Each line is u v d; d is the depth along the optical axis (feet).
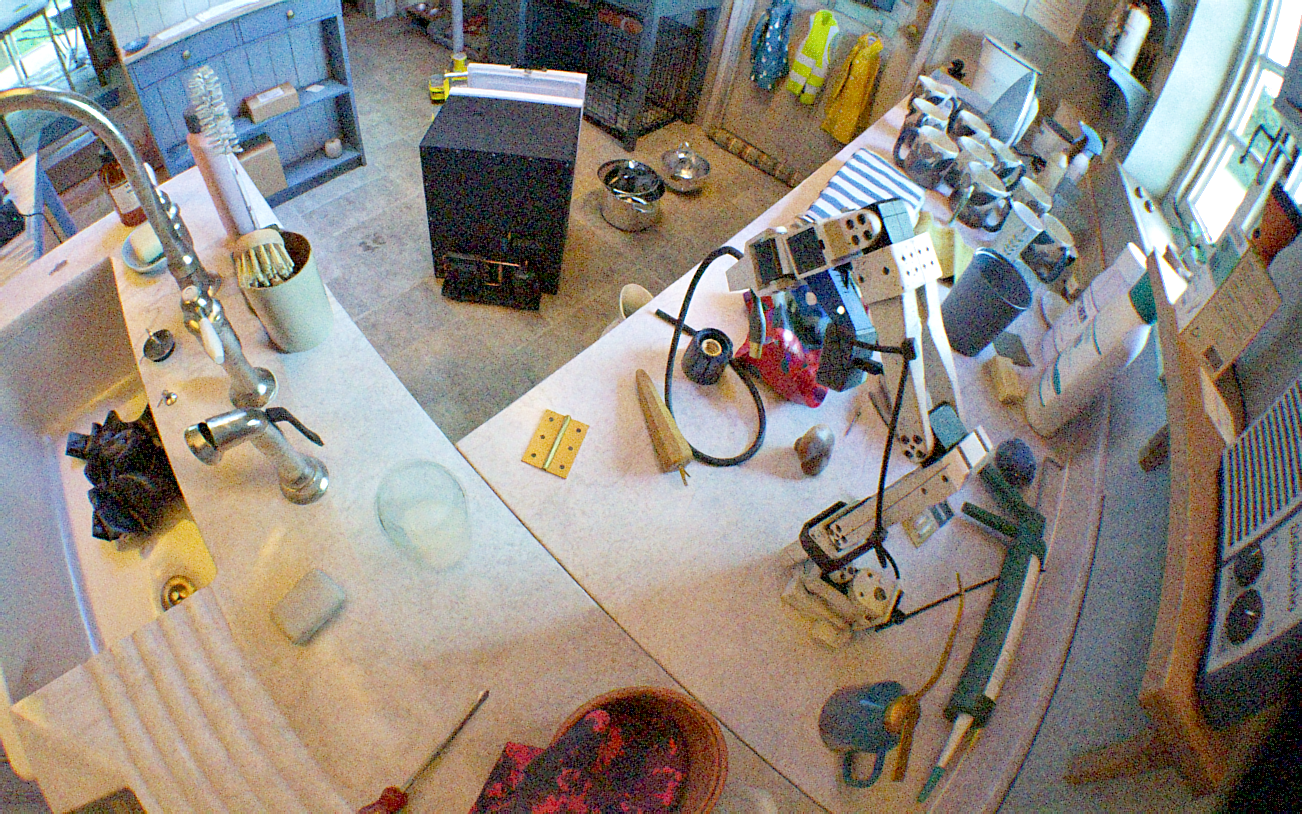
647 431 1.729
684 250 6.680
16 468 1.874
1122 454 1.206
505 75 5.905
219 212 2.080
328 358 1.863
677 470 1.615
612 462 1.656
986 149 2.865
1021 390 1.753
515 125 5.005
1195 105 1.420
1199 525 0.327
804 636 1.274
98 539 2.010
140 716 0.989
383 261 6.356
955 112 3.256
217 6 4.872
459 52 8.286
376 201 7.084
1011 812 0.529
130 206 2.215
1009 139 3.199
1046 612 1.076
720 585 1.396
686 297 1.659
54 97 0.929
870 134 3.227
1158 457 0.911
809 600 1.281
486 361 5.498
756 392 1.805
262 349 1.872
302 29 6.009
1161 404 1.048
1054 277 2.204
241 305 2.003
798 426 1.744
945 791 0.823
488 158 4.754
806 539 1.197
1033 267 2.387
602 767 0.886
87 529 2.028
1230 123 1.043
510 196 5.067
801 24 6.515
